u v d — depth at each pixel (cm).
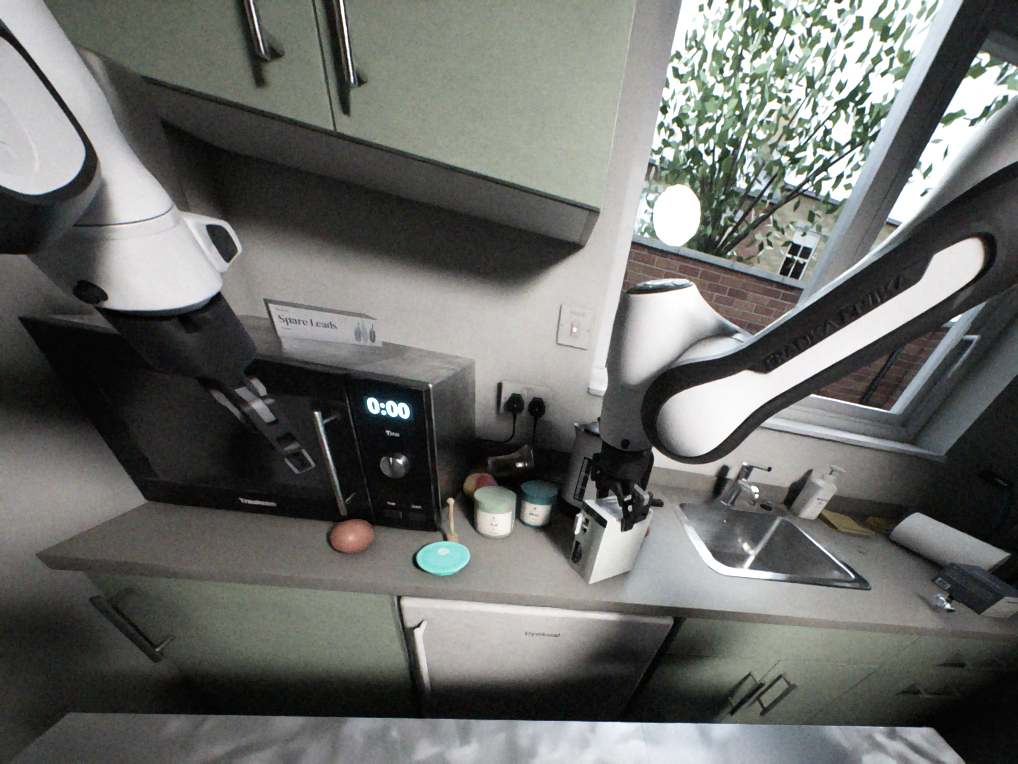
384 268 72.9
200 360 26.0
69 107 16.5
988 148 17.3
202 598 54.0
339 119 41.2
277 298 74.9
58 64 16.0
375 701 77.7
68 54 16.3
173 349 24.8
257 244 69.2
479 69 39.6
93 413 46.6
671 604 60.7
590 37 38.7
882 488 118.6
